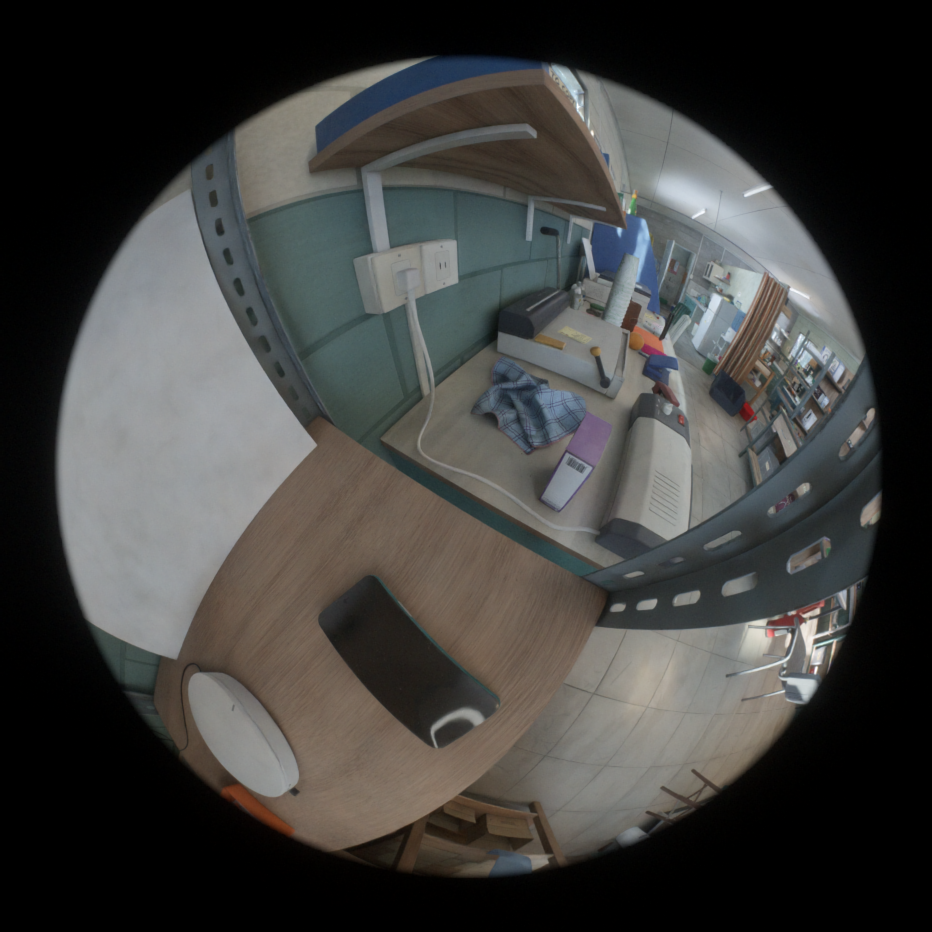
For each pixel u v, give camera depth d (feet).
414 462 1.370
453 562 0.602
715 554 0.210
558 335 1.744
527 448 1.367
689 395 5.841
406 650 0.448
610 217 1.196
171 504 0.331
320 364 0.867
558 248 1.705
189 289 0.183
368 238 0.649
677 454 1.052
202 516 0.451
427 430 1.460
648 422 1.211
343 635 0.455
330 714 0.327
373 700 0.378
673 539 0.260
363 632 0.466
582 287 2.641
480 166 0.483
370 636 0.462
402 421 1.509
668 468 1.002
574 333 1.782
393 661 0.429
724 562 0.204
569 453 0.816
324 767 0.186
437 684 0.400
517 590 0.557
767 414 3.491
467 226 1.000
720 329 6.249
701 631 2.226
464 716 0.349
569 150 0.208
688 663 1.946
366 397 1.222
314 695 0.355
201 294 0.229
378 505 0.694
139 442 0.195
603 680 2.206
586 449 0.815
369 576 0.550
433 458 1.344
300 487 0.729
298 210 0.330
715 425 5.086
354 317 0.876
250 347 0.509
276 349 0.606
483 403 1.463
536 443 1.357
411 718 0.340
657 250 9.279
